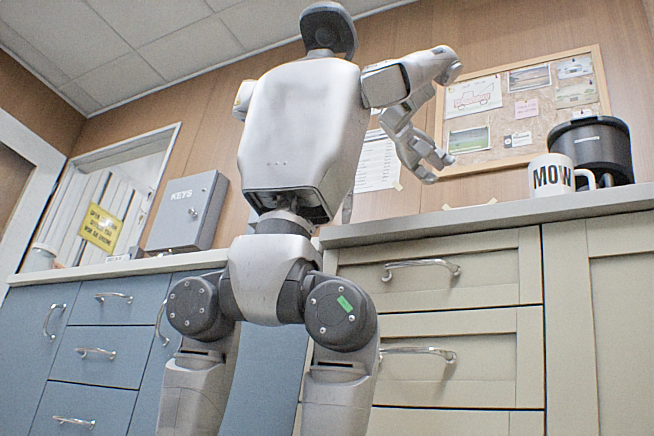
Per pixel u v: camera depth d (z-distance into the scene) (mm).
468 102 1816
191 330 775
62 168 3232
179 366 784
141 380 1202
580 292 765
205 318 773
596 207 795
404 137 1134
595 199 799
